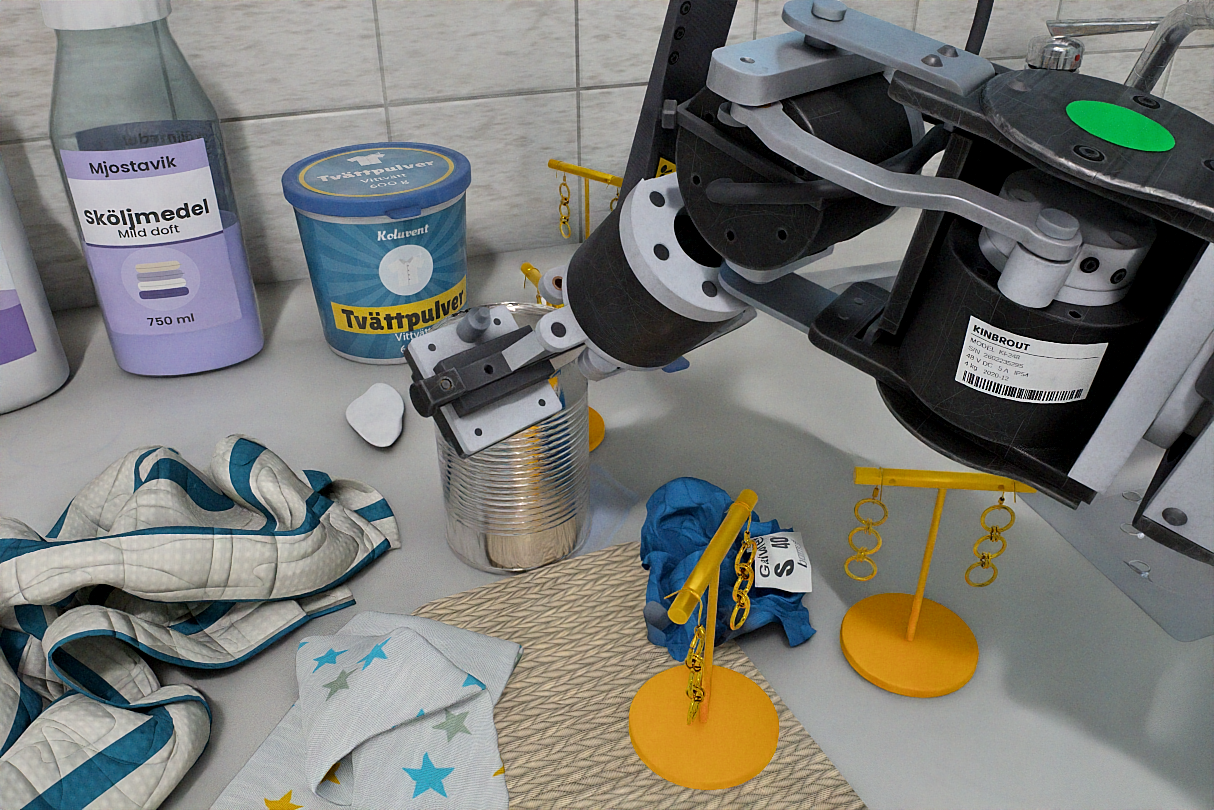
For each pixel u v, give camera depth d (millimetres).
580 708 399
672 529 458
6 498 527
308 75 700
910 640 428
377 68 712
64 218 697
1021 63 874
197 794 367
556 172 718
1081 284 235
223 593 414
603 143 794
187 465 464
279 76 694
